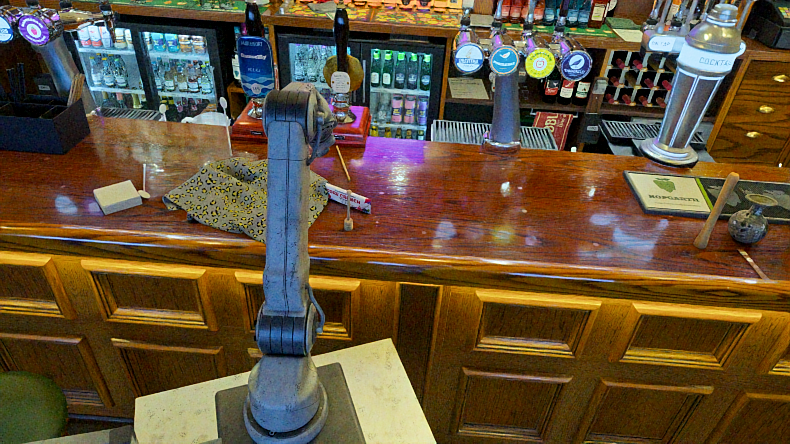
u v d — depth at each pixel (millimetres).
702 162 1644
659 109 3012
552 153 1639
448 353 1507
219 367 1570
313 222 1280
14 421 1107
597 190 1474
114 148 1517
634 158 1641
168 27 2817
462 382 1551
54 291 1419
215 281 1392
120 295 1459
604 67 2807
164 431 990
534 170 1546
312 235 1240
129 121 1658
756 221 1259
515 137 1611
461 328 1444
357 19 2758
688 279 1186
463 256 1207
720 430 1620
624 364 1493
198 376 1652
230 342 1532
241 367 1596
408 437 1008
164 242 1196
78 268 1392
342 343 1507
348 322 1432
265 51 1486
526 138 1818
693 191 1474
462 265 1187
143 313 1478
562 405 1617
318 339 1503
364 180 1450
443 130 1833
